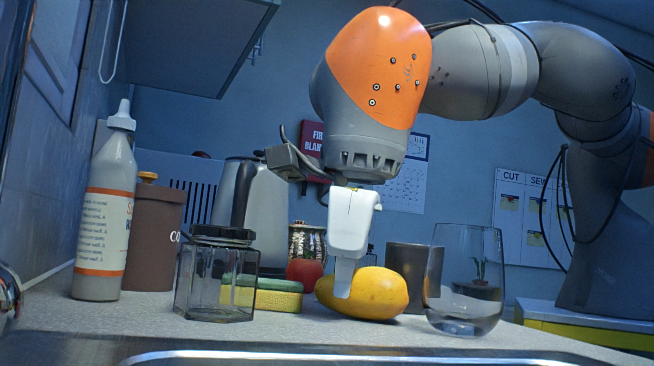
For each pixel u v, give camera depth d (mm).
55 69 581
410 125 609
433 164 2675
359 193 534
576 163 1136
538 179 2891
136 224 624
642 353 3108
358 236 518
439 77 698
